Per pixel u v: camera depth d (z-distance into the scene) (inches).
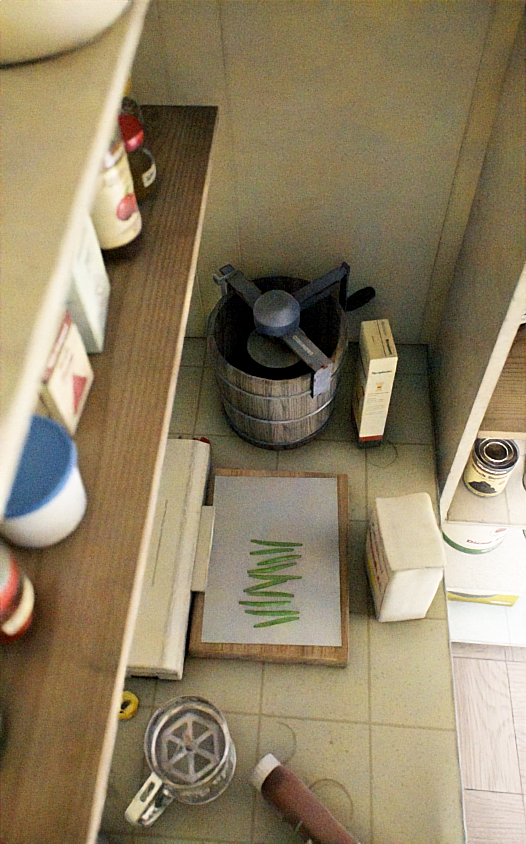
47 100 19.83
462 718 74.35
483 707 74.85
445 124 41.23
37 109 19.62
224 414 52.66
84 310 28.47
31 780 21.95
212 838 38.27
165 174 36.97
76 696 23.19
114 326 31.57
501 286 36.53
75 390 28.07
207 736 37.76
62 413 27.14
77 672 23.58
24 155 18.59
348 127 41.77
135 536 26.09
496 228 38.22
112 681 23.39
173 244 34.23
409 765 39.78
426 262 49.62
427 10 36.36
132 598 24.86
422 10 36.37
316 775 39.66
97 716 22.84
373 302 53.11
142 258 33.79
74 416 28.29
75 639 24.16
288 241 48.92
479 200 42.68
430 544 38.29
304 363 47.58
